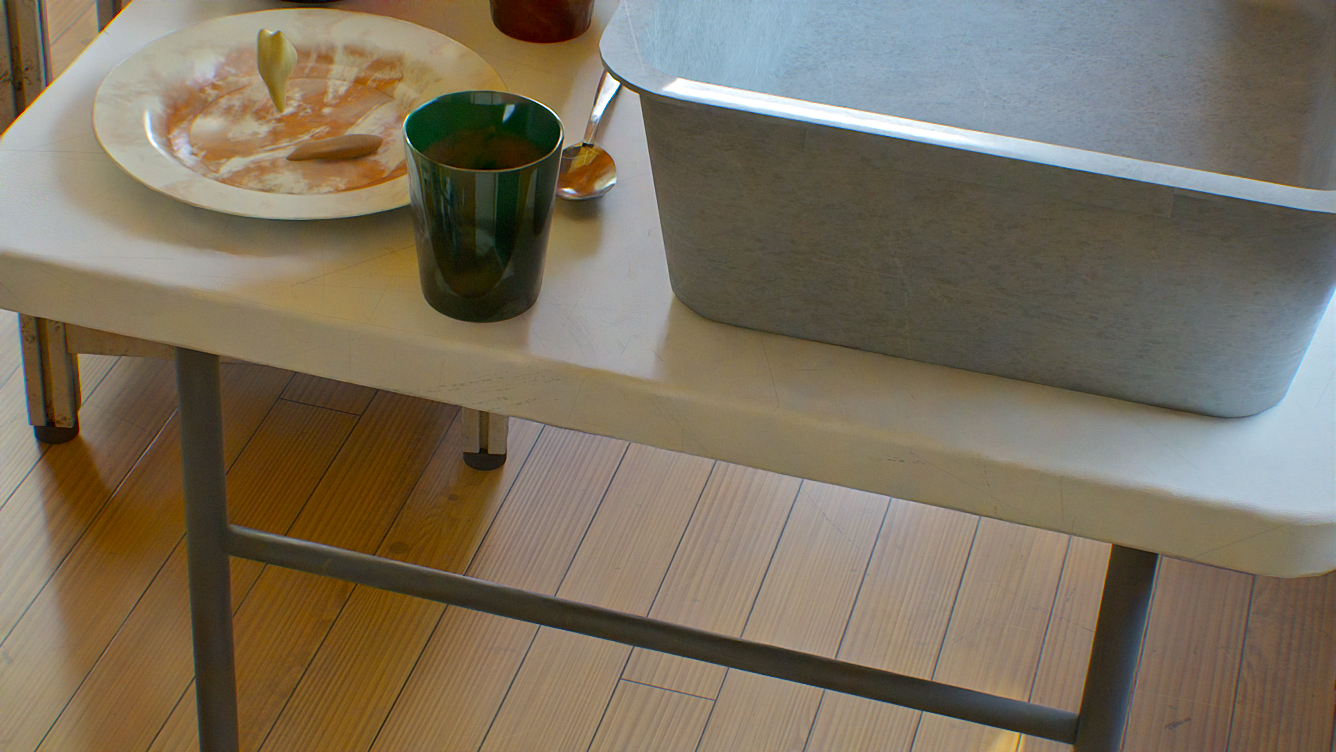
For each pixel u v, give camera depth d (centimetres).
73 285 139.5
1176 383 132.1
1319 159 149.5
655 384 133.4
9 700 219.5
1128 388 133.1
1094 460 130.1
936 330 133.8
